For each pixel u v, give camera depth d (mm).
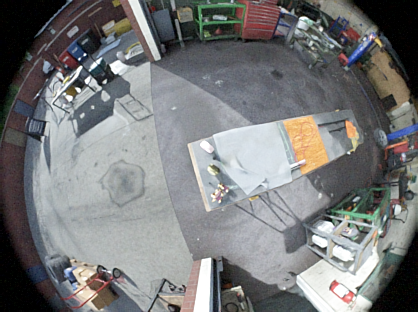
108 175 1428
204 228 1319
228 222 1324
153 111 1541
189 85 1590
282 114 1501
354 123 698
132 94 1609
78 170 1452
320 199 1319
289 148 669
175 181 1402
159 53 1591
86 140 1526
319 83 1613
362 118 1510
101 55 1969
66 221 1307
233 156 666
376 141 1354
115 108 1584
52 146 1571
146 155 1454
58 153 1527
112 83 1689
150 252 1272
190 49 1739
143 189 1394
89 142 1517
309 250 1208
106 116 1571
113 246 1272
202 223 1329
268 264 1215
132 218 1342
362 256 331
